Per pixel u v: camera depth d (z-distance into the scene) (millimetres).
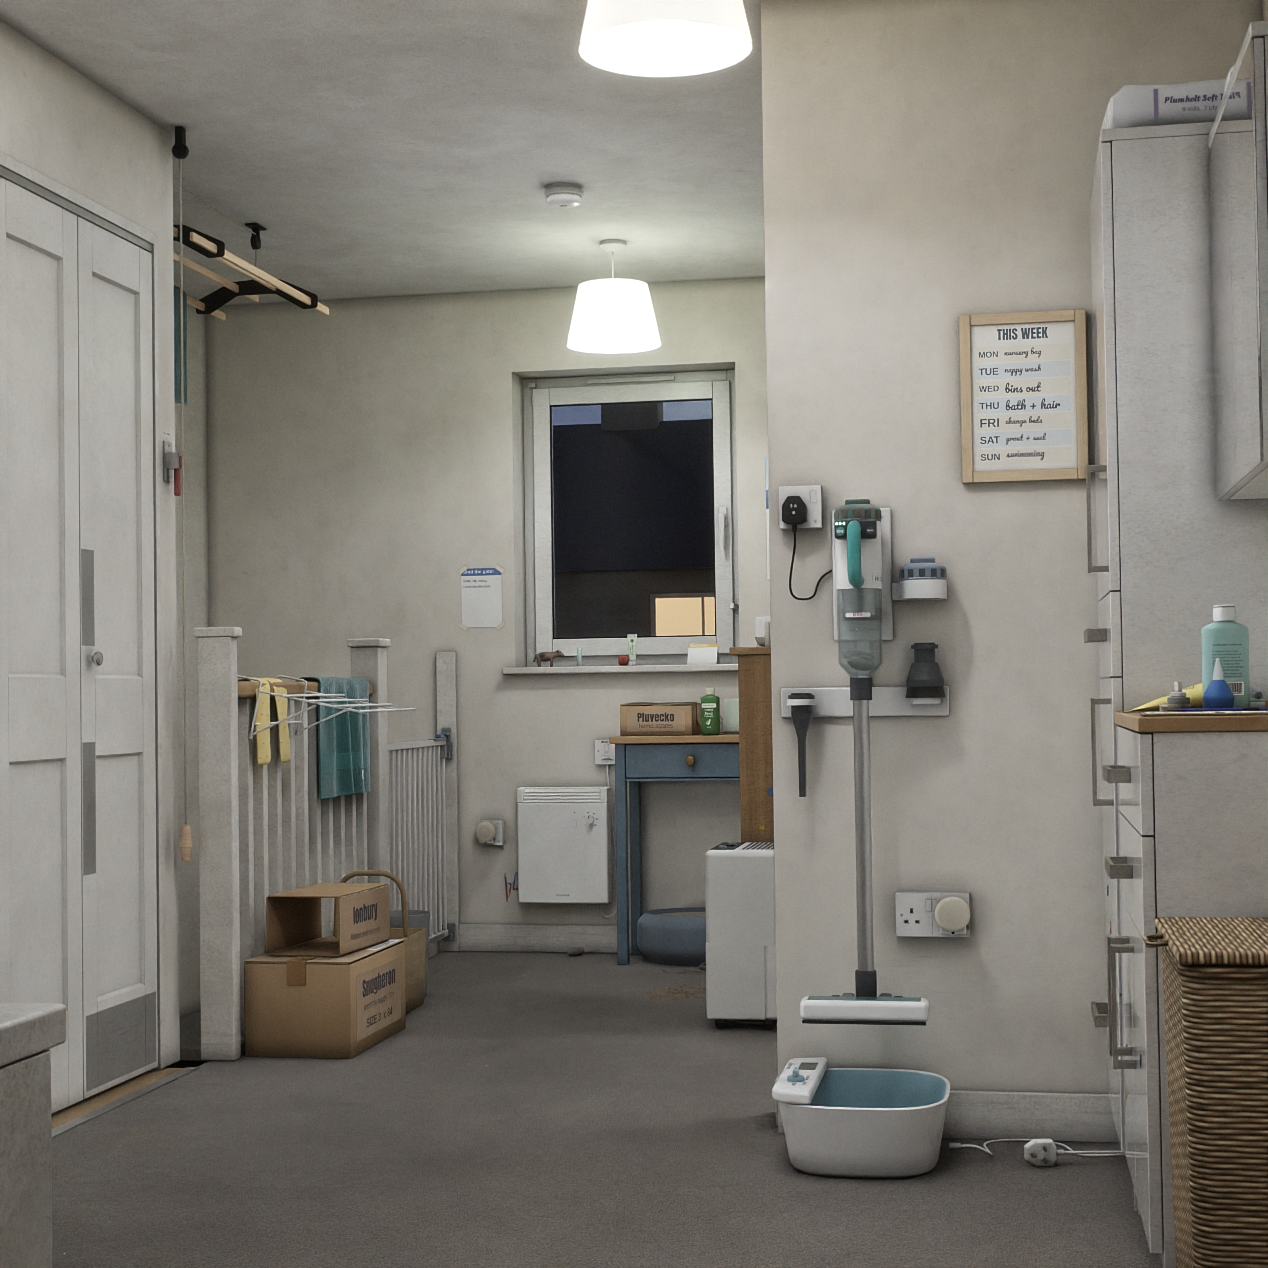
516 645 6988
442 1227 3353
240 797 5123
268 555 7149
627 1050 4988
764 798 5554
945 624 3998
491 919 6961
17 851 4176
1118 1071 3451
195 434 7103
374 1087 4562
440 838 6871
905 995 3996
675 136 5089
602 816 6787
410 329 7068
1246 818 2781
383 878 6112
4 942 4094
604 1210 3448
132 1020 4682
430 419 7046
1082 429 3936
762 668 5564
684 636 7006
